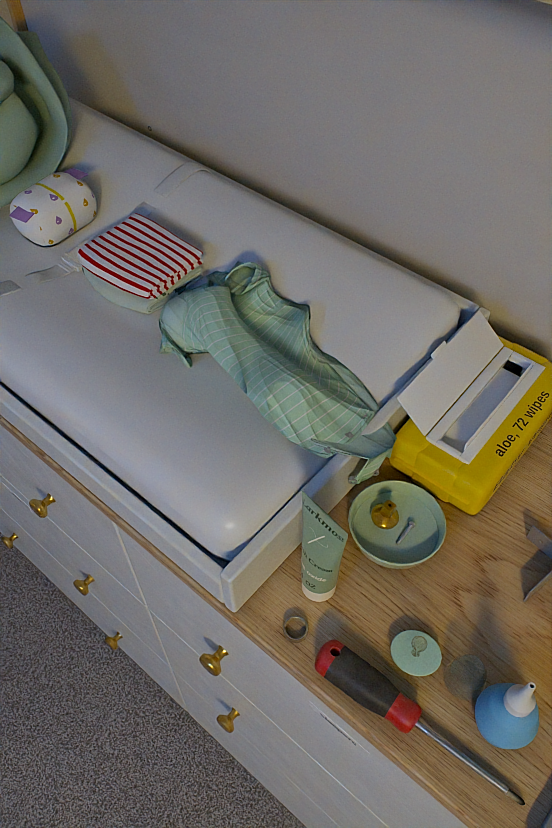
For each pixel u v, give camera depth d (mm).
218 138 1077
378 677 624
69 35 1168
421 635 660
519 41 690
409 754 610
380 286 831
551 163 745
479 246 874
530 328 900
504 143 767
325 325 821
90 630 1589
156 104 1127
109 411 717
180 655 1028
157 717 1472
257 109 984
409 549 725
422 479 760
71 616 1610
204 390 761
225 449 694
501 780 597
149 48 1056
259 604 696
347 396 758
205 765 1415
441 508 736
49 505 990
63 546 1132
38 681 1521
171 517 702
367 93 846
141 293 818
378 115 855
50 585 1657
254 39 911
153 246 854
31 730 1460
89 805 1374
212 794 1383
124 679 1521
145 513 703
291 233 892
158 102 1121
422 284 834
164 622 953
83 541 986
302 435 703
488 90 742
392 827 794
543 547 721
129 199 969
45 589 1651
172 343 785
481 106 759
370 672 626
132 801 1377
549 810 583
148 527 701
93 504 789
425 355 793
